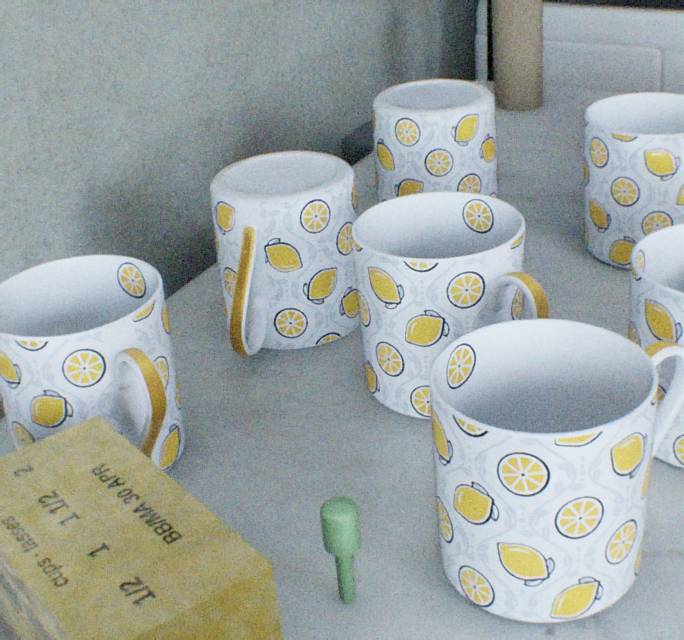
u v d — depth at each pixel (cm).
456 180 68.3
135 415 47.5
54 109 68.3
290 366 58.1
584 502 37.1
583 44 105.6
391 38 106.6
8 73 64.4
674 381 43.1
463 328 49.8
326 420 53.3
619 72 105.0
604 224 64.5
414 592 42.2
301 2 91.3
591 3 103.3
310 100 95.3
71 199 71.1
